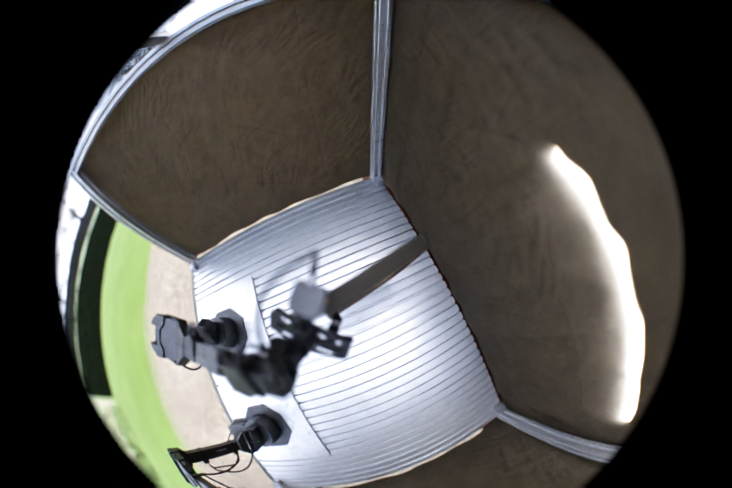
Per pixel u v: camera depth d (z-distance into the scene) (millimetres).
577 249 161
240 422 392
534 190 213
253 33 112
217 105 245
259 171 536
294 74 289
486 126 236
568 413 138
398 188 722
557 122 109
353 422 470
